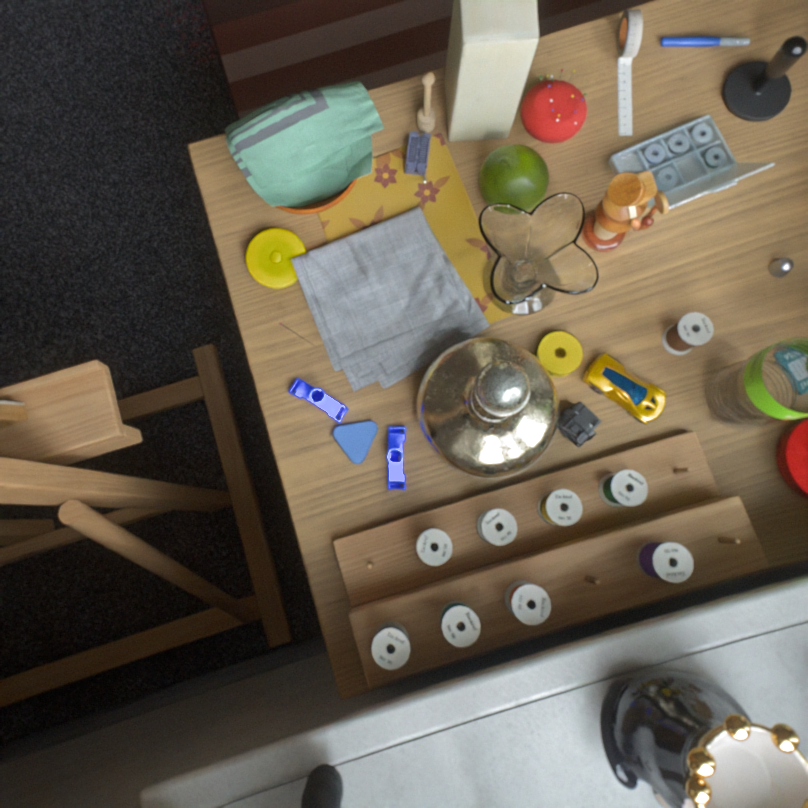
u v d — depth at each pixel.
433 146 0.989
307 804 0.626
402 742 0.712
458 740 0.710
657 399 0.904
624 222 0.871
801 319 0.931
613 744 0.667
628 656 0.718
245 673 1.468
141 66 1.845
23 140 1.819
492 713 0.714
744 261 0.946
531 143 0.985
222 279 1.739
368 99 0.943
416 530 0.885
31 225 1.780
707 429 0.910
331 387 0.935
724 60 0.996
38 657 1.606
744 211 0.958
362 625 0.825
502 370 0.742
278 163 0.942
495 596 0.825
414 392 0.930
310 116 0.942
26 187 1.802
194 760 0.932
